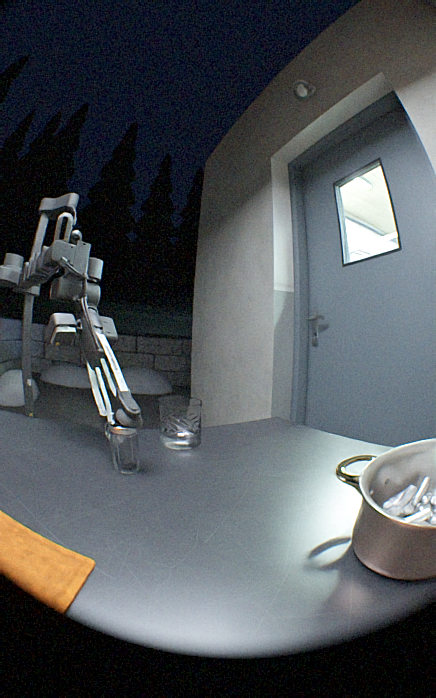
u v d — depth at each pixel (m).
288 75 1.421
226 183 2.159
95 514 0.157
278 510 0.216
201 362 2.177
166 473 0.302
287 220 1.506
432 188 0.773
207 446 0.432
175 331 5.564
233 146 2.144
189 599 0.067
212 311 2.079
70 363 3.744
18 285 0.643
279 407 1.278
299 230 1.472
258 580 0.095
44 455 0.241
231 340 1.735
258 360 1.422
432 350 0.740
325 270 1.332
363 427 0.942
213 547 0.144
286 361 1.343
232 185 2.037
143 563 0.102
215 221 2.264
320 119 1.153
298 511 0.209
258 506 0.228
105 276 8.042
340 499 0.221
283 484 0.284
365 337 1.049
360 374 1.034
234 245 1.864
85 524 0.133
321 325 1.309
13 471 0.159
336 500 0.221
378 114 0.967
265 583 0.091
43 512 0.119
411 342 0.833
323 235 1.367
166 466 0.326
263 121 1.690
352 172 1.184
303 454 0.388
